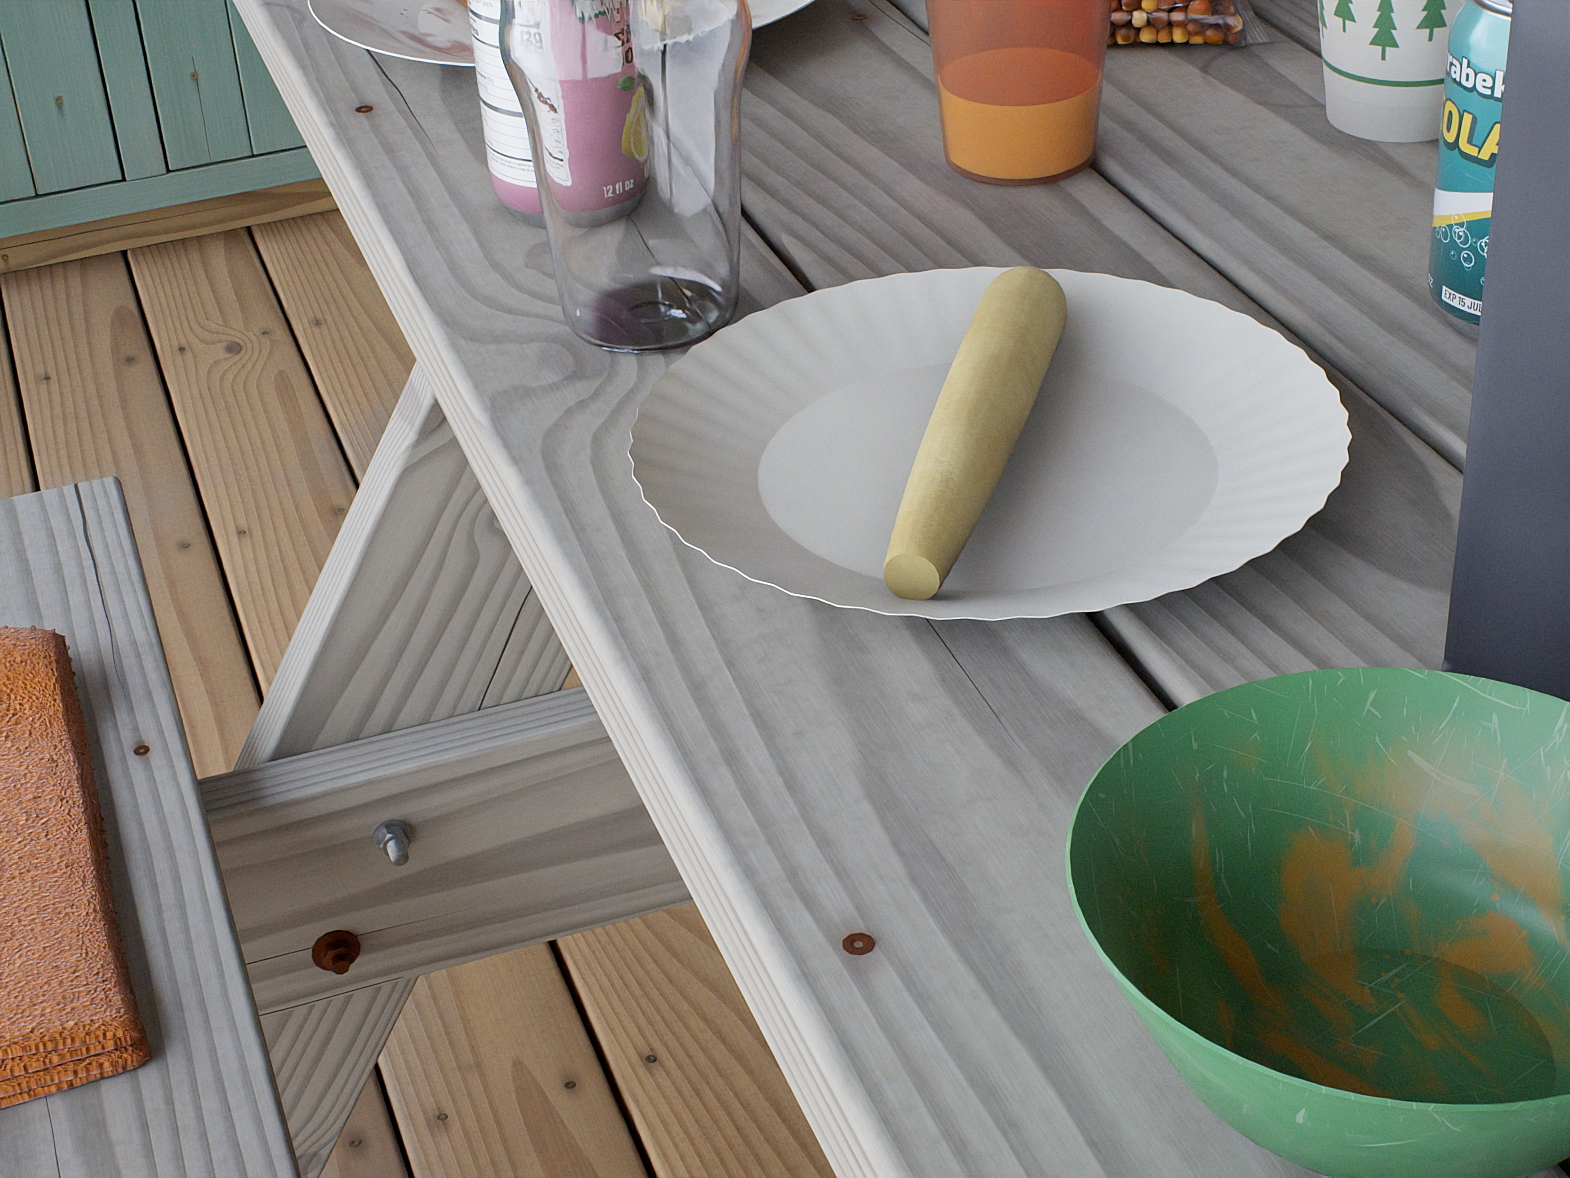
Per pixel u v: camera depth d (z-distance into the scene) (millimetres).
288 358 2572
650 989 1721
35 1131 1012
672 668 722
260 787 1268
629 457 829
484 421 858
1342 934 598
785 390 851
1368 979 587
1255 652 712
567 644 786
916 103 1080
